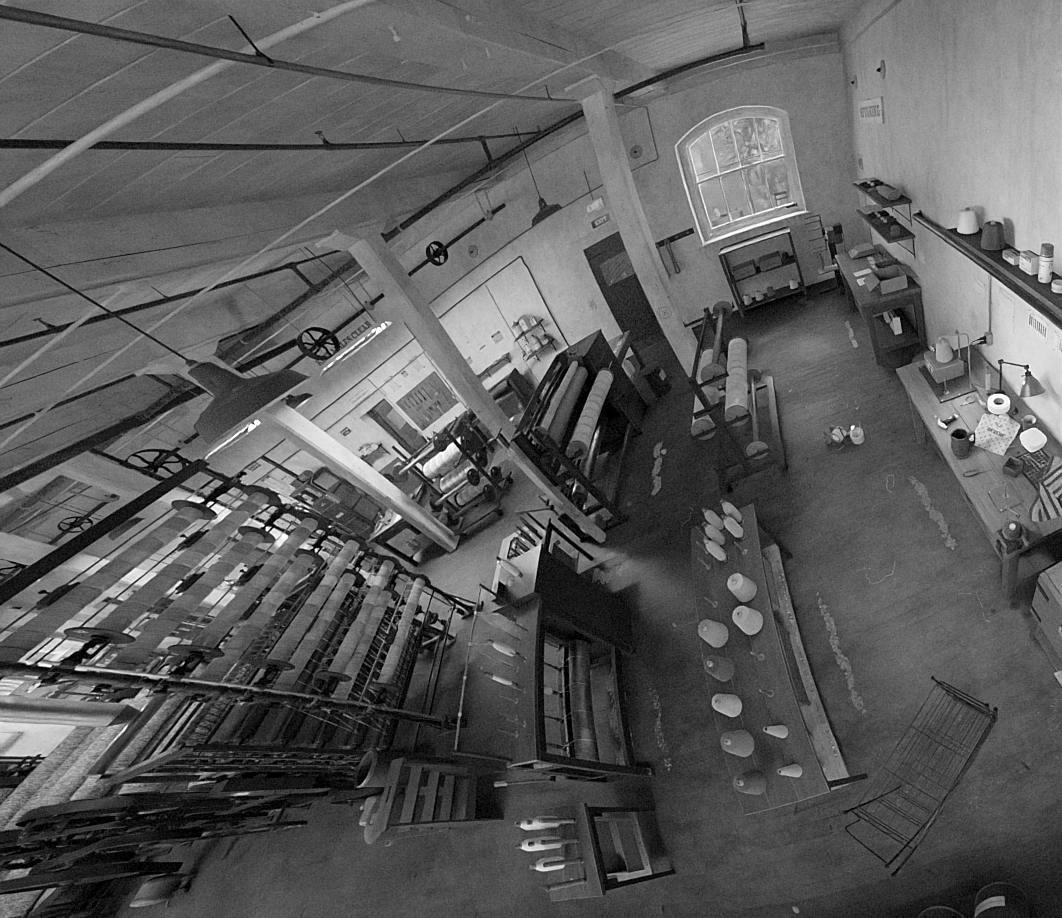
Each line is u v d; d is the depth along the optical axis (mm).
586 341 2862
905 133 2902
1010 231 2128
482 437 2941
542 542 1824
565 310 3600
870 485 3315
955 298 3316
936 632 2490
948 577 2777
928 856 1473
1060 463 2422
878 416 3895
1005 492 2213
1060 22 1068
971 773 1864
